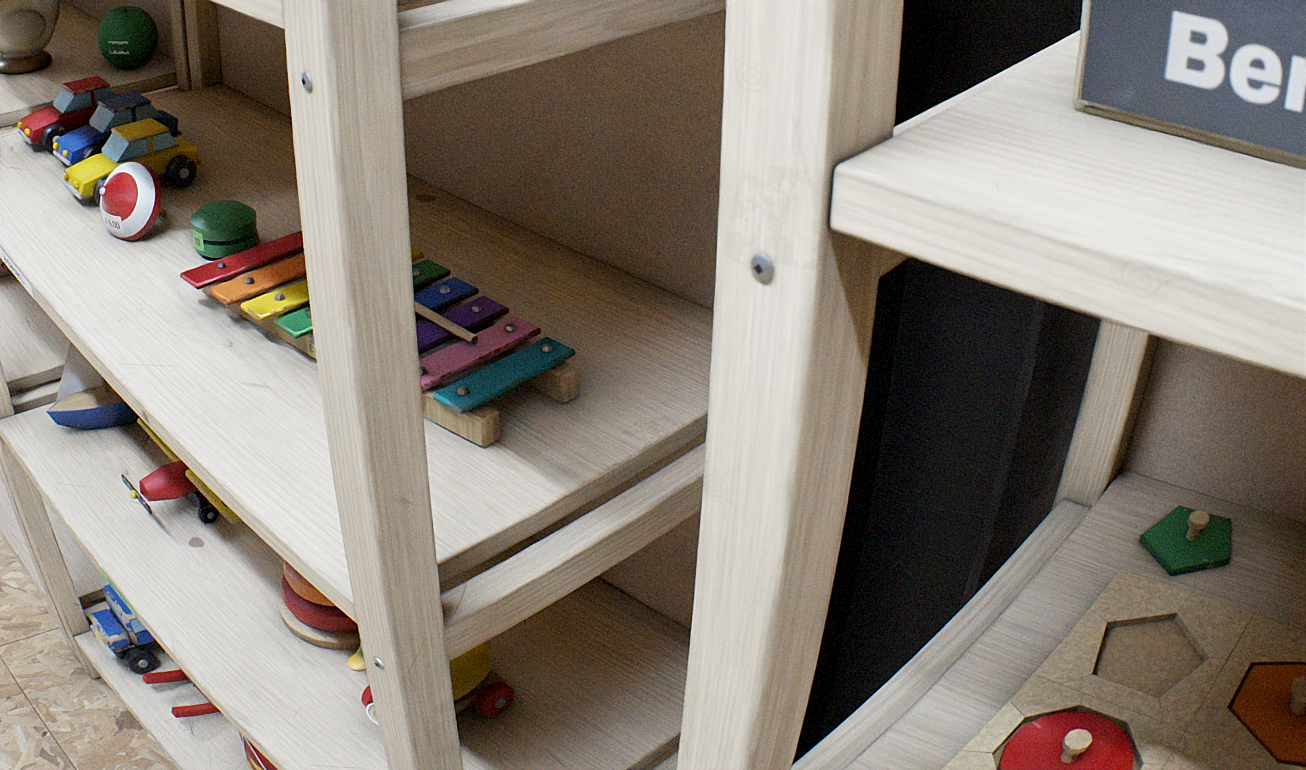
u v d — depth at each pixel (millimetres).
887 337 744
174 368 763
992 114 317
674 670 897
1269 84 268
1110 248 235
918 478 758
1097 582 524
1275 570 491
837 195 286
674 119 855
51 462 1144
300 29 453
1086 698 427
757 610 330
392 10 458
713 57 818
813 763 446
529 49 521
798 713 363
